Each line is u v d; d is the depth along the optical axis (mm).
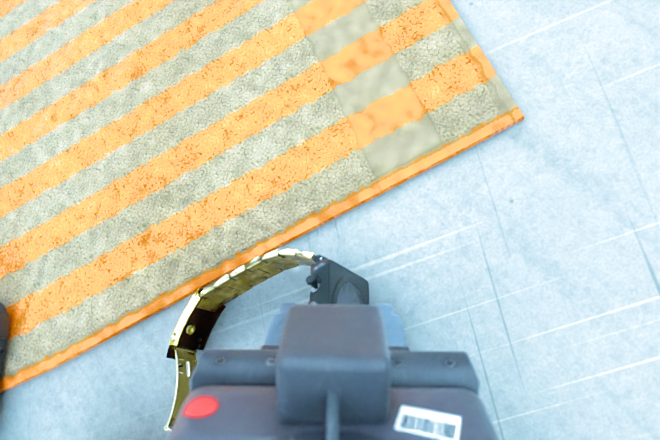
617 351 239
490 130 281
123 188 348
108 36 392
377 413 147
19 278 355
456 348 260
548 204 265
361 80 314
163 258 323
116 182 351
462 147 283
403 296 275
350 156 302
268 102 331
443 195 283
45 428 321
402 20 316
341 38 327
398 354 186
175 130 348
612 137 265
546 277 256
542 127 277
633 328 239
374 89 310
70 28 407
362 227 293
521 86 287
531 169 273
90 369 323
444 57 301
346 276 254
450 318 265
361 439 134
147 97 363
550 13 293
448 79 297
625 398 233
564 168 268
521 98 285
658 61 268
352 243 292
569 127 273
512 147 279
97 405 314
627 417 231
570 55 283
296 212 303
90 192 356
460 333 262
